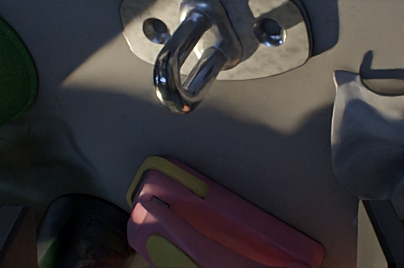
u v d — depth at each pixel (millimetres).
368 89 432
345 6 417
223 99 479
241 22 438
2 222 206
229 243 516
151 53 471
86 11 478
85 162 550
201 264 483
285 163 489
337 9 420
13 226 203
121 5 460
